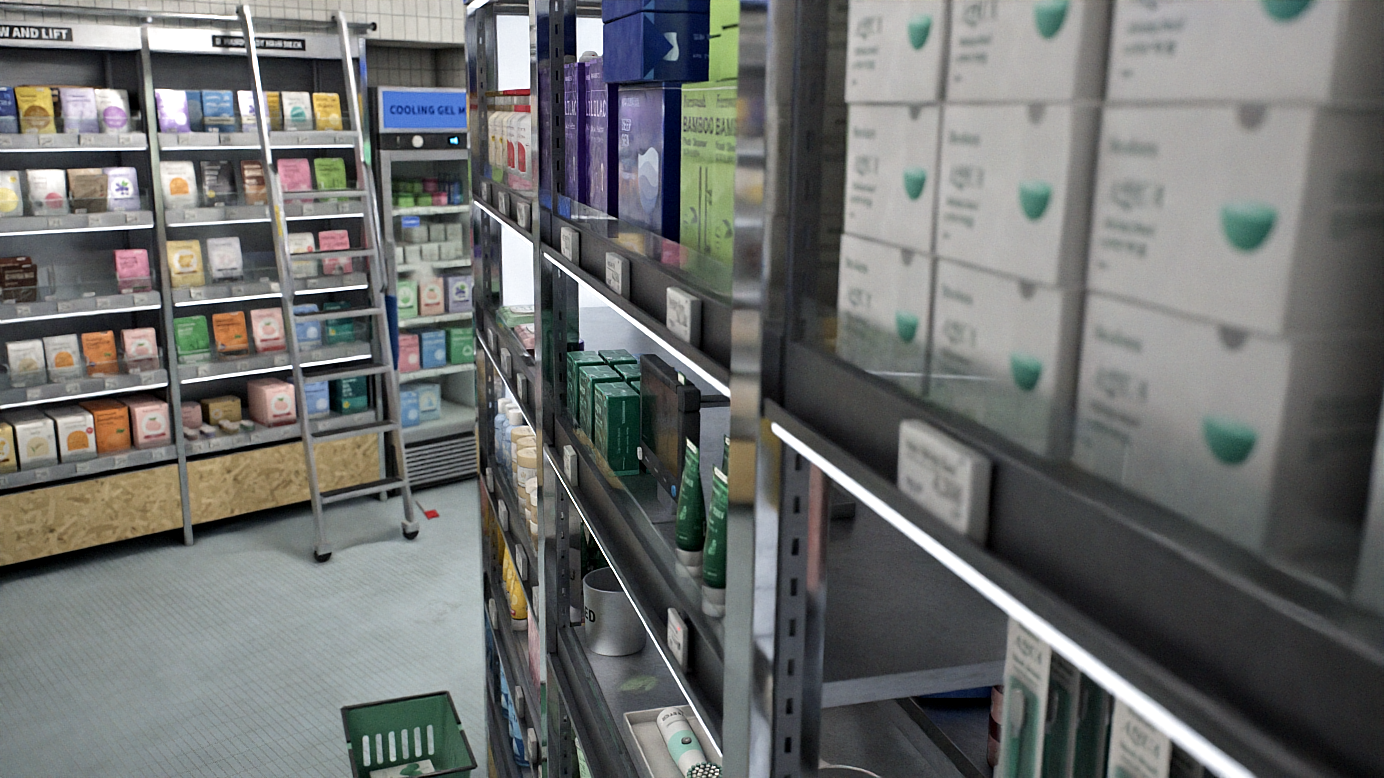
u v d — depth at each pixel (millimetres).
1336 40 364
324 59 5301
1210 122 413
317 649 4045
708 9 1089
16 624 4200
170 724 3542
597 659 1679
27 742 3430
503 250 2584
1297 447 396
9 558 4506
